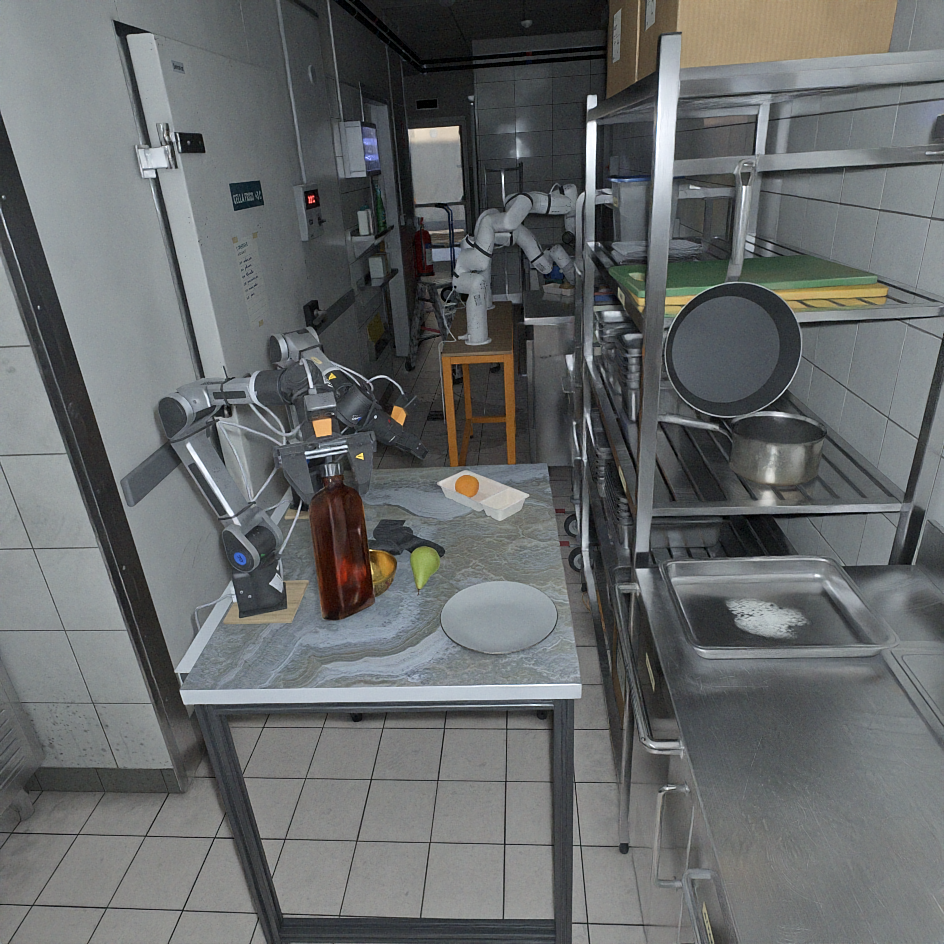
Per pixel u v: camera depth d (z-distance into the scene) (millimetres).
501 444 4269
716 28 1054
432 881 1718
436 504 1666
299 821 1899
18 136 1419
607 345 2145
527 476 1778
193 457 1195
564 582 1333
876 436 1486
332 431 991
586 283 2267
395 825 1869
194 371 2155
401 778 2011
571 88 7183
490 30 6561
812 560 1264
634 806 1520
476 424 4613
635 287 1300
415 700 1108
